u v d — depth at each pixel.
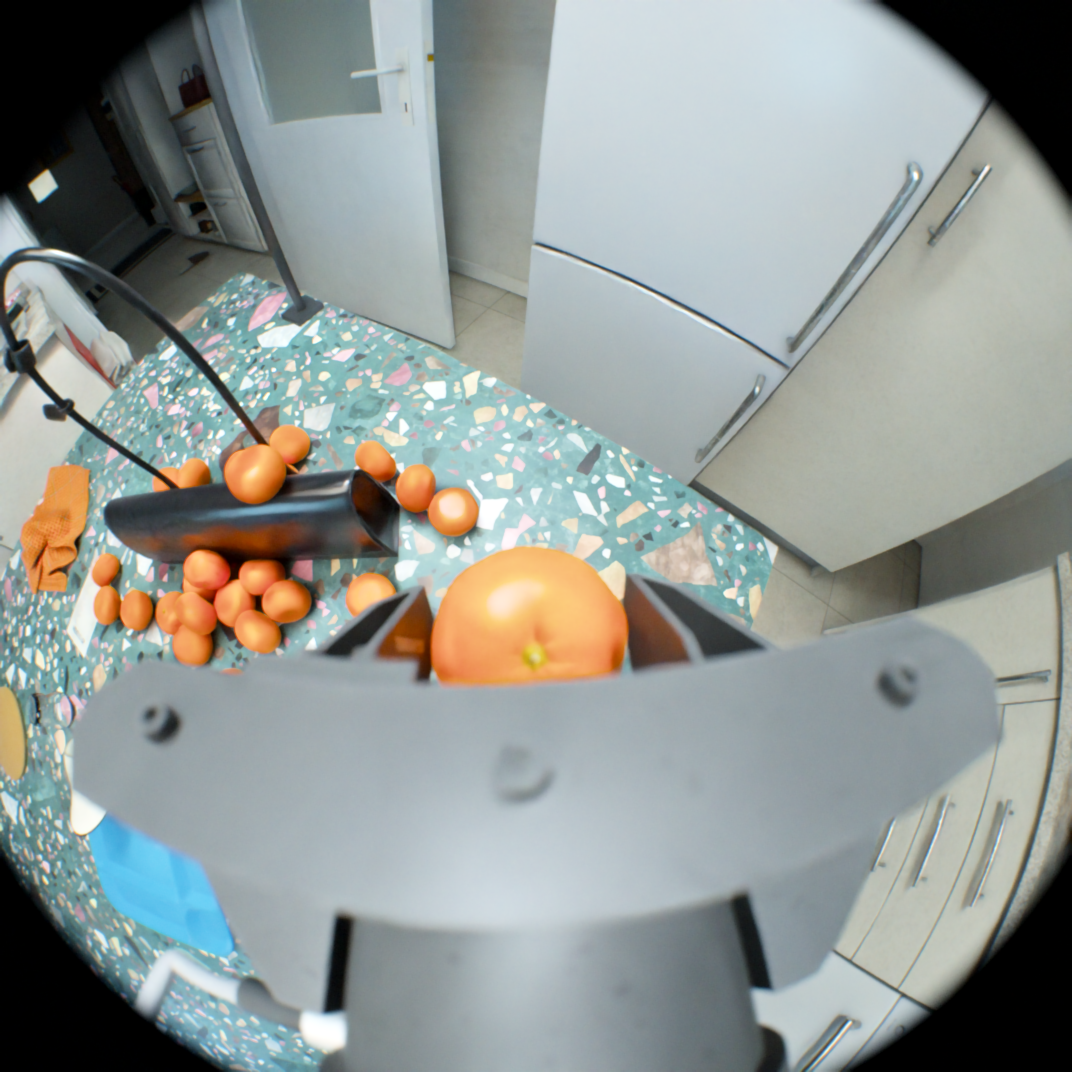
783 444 0.830
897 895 0.317
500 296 1.561
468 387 0.493
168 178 1.205
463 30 0.564
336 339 0.514
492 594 0.088
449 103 0.847
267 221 0.357
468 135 0.958
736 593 0.421
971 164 0.149
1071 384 0.213
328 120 0.620
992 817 0.245
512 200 1.165
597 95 0.353
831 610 1.159
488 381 0.499
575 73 0.328
